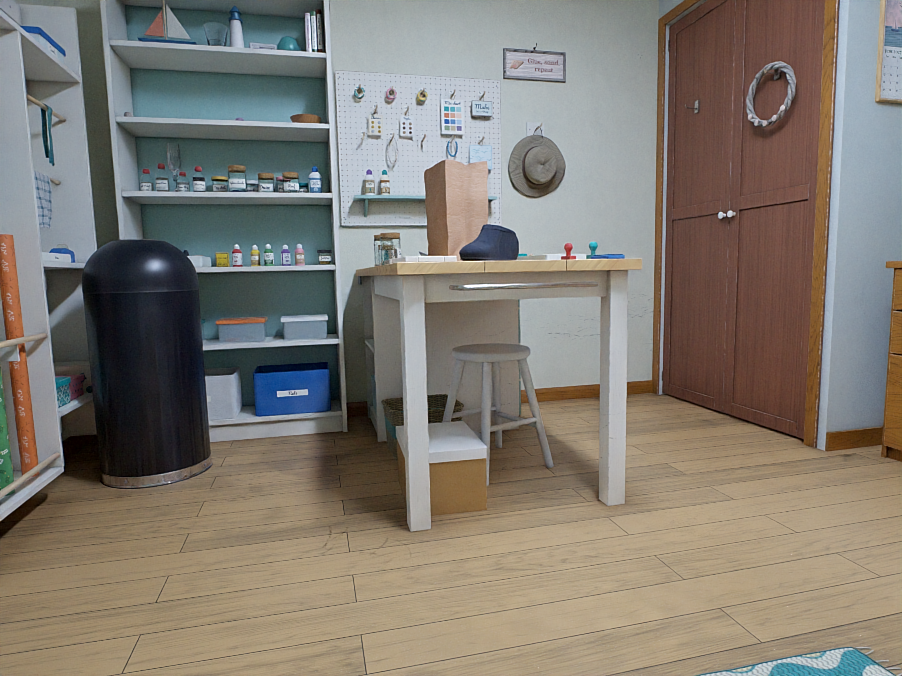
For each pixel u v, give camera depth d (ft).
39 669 3.478
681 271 10.087
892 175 7.073
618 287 5.499
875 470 6.543
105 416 6.459
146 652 3.625
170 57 7.910
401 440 5.943
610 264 5.309
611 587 4.264
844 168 6.887
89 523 5.591
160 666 3.491
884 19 6.729
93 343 6.406
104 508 5.956
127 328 6.301
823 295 7.158
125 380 6.360
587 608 4.005
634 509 5.648
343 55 9.013
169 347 6.533
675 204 10.156
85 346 7.503
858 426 7.381
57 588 4.406
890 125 6.983
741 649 3.527
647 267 10.709
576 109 10.035
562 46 9.850
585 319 10.520
